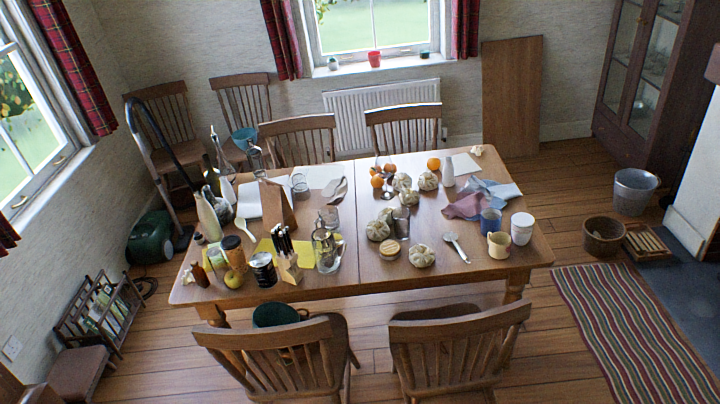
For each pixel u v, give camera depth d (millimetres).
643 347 2202
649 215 2962
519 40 3306
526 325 2385
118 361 2482
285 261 1684
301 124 2643
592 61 3454
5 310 2079
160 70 3334
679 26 2566
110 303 2431
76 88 2655
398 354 1807
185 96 3420
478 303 2536
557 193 3252
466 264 1739
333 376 1669
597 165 3476
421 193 2141
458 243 1812
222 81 3340
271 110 3564
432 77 3421
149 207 3474
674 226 2763
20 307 2166
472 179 2179
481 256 1765
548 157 3637
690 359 2122
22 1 2378
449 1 3137
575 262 2703
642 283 2522
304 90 3480
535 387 2107
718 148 2355
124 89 3335
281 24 3041
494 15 3219
